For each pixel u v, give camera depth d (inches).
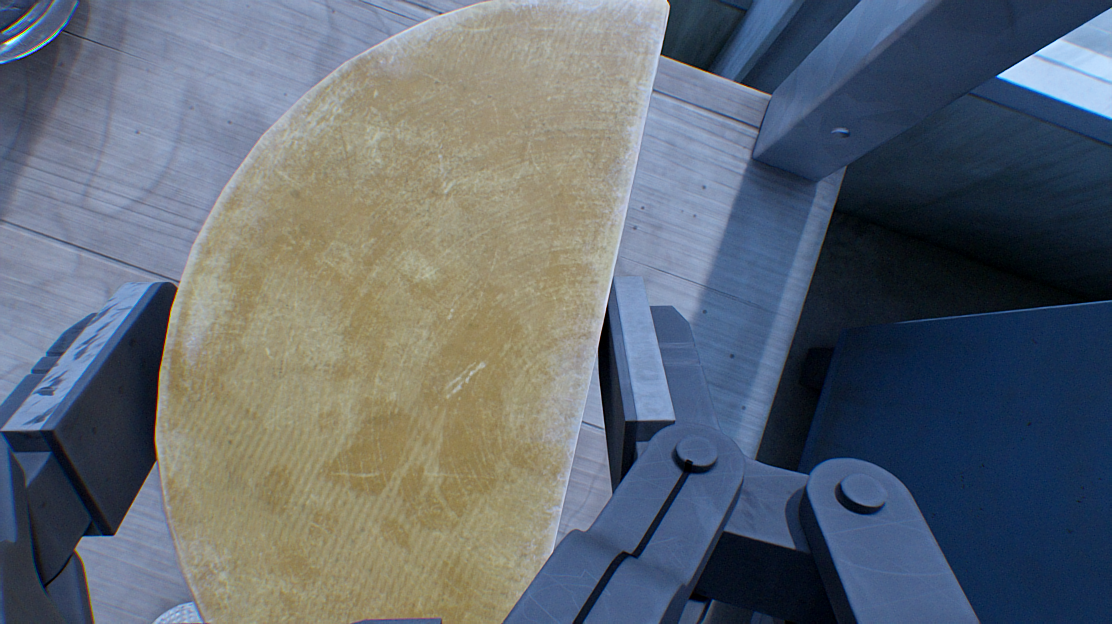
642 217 11.09
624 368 3.97
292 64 10.97
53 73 10.75
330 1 11.08
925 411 29.12
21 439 3.60
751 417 10.94
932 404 28.81
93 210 10.62
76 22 10.83
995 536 22.97
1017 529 22.16
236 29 10.96
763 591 3.44
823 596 3.32
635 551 2.95
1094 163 30.12
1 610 2.53
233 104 10.86
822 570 3.05
